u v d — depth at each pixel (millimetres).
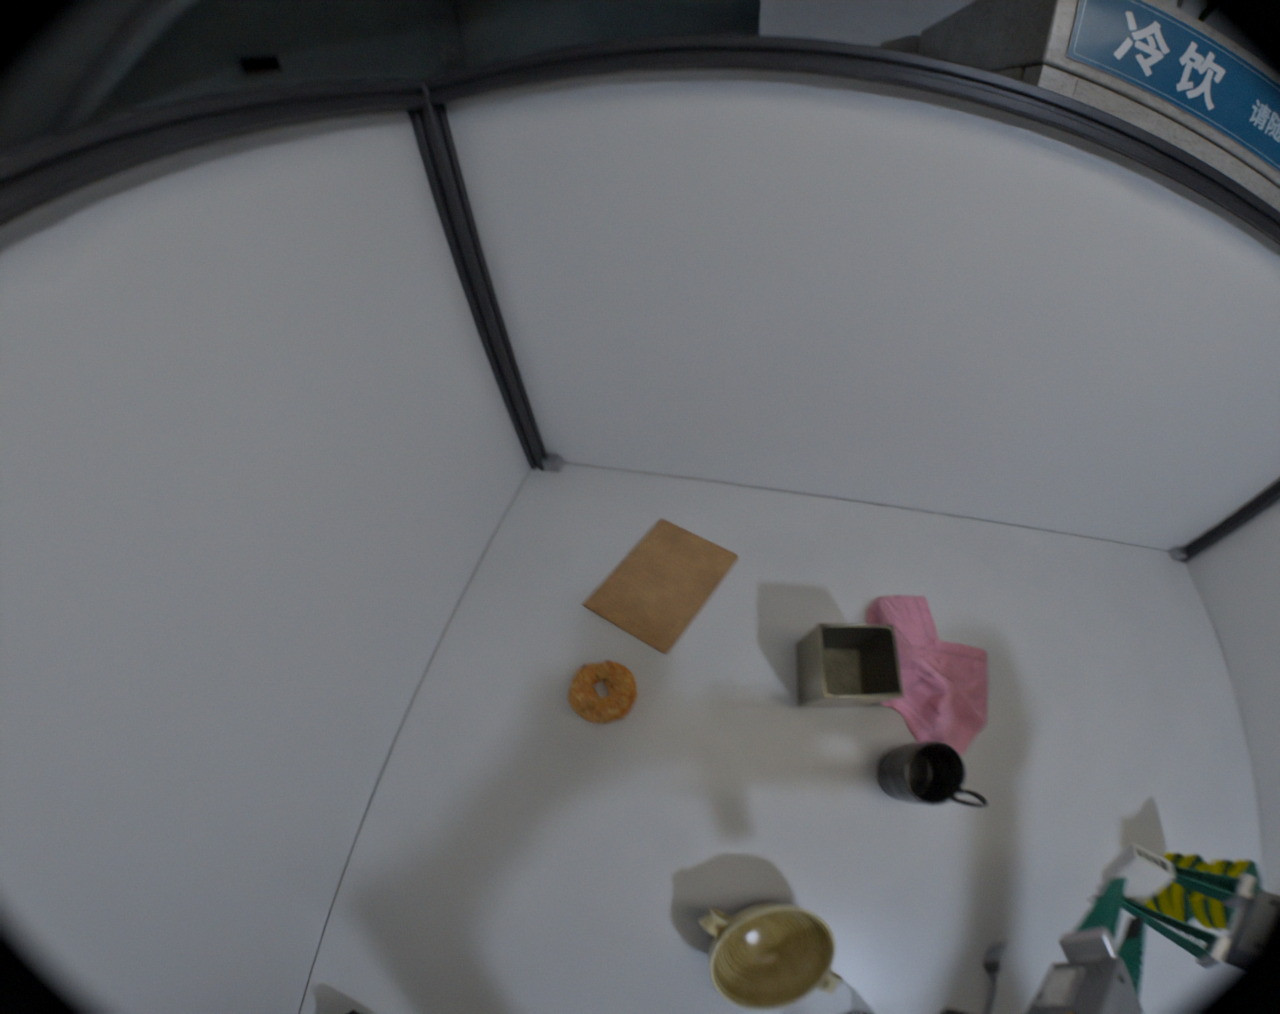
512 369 599
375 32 1718
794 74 223
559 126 302
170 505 195
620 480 758
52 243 79
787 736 456
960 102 197
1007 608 534
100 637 143
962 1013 94
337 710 364
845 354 468
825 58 194
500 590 618
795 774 423
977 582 572
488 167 347
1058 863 271
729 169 317
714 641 550
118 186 98
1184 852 201
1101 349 332
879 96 219
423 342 429
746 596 593
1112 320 298
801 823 381
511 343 569
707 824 391
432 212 370
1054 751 376
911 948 250
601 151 322
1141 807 278
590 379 602
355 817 372
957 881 296
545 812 407
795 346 478
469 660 543
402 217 333
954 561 602
